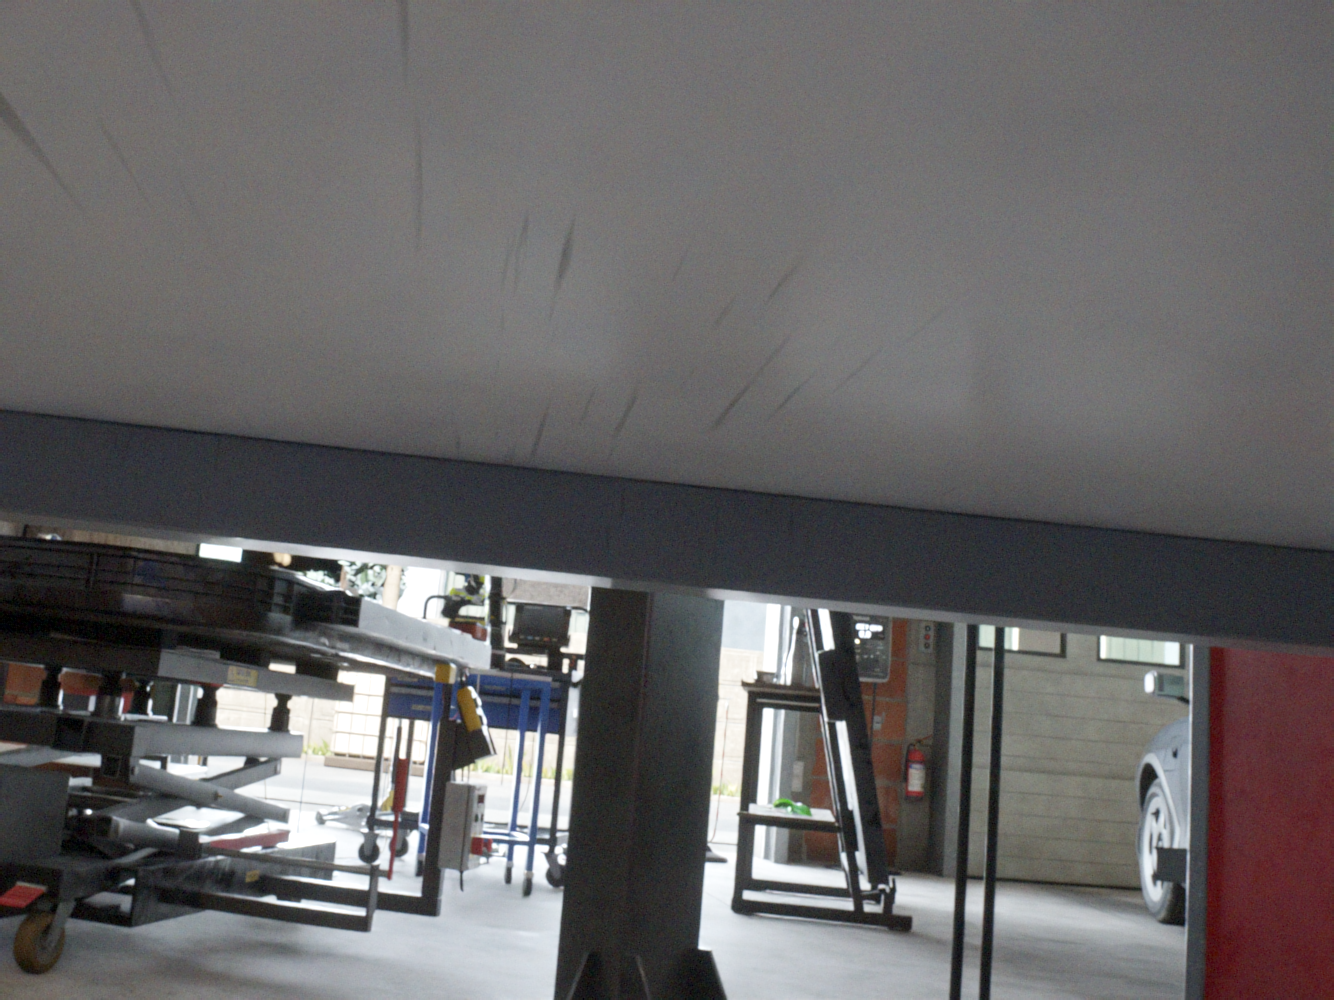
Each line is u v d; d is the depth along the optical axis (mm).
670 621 2750
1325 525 523
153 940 3439
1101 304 309
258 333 405
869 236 284
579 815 2690
